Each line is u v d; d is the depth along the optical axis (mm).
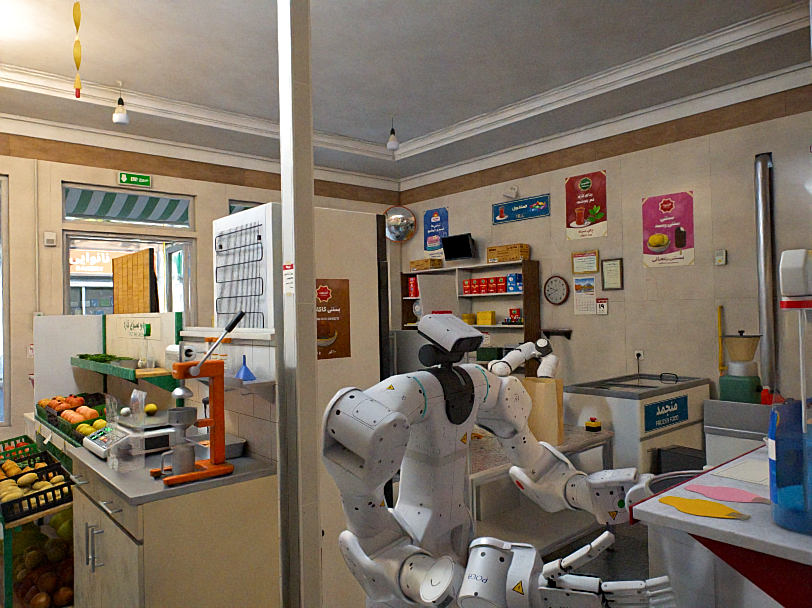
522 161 6481
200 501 2110
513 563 872
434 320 1218
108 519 2250
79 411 3344
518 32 4136
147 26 3928
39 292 5278
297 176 2400
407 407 1104
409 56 4485
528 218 6412
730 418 2799
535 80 5016
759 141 4694
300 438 2376
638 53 4526
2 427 5101
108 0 3595
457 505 1274
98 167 5623
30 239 5245
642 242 5439
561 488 1389
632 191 5510
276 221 2500
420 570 990
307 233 2423
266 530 2273
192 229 6265
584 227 5896
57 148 5403
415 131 6367
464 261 7156
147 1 3617
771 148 4630
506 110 5661
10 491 2672
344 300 2715
